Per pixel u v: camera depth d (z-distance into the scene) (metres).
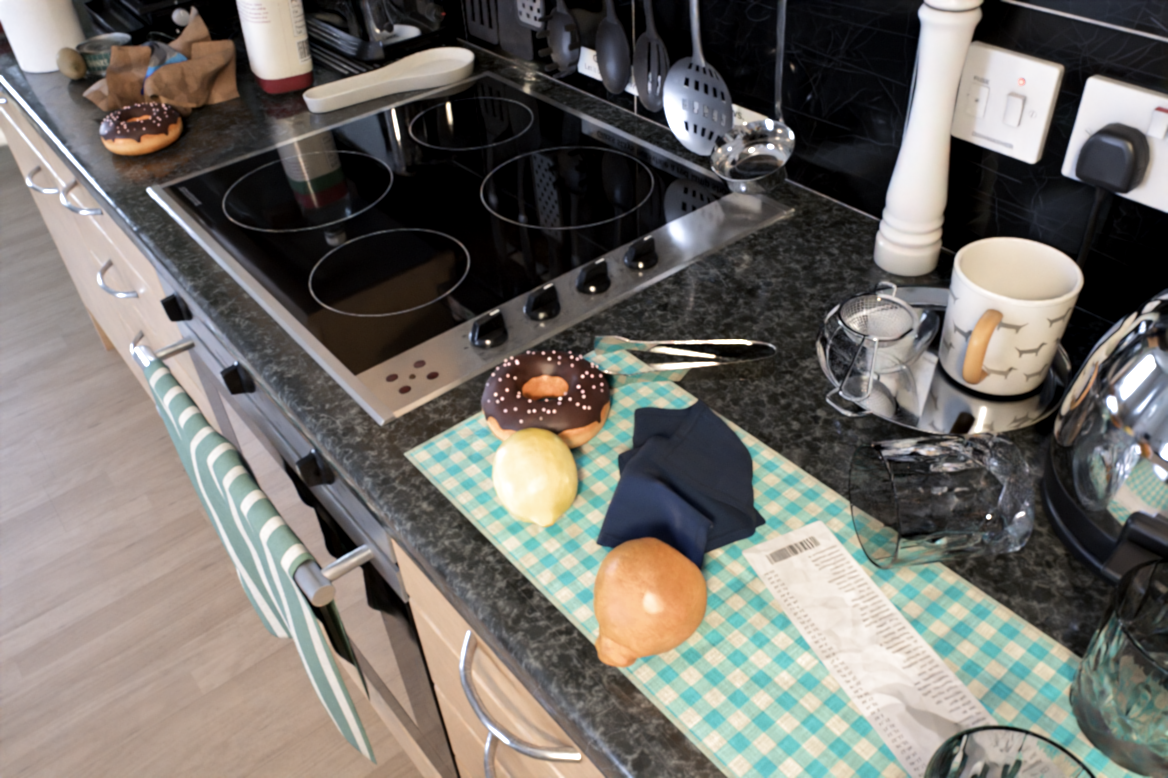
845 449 0.716
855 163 0.965
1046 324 0.697
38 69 1.467
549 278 0.915
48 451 2.136
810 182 1.026
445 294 0.903
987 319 0.686
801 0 0.926
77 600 1.793
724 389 0.779
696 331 0.843
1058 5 0.732
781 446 0.722
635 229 0.980
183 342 1.180
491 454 0.731
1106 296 0.811
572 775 0.690
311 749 1.528
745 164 1.010
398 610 0.921
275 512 0.931
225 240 1.008
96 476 2.063
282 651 1.681
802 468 0.703
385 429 0.761
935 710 0.542
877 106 0.912
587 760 0.641
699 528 0.621
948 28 0.749
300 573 0.873
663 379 0.781
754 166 1.006
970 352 0.691
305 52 1.311
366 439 0.753
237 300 0.922
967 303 0.715
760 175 0.995
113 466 2.086
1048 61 0.758
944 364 0.770
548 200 1.039
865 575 0.620
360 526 0.897
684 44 1.083
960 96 0.827
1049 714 0.536
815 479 0.692
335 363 0.826
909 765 0.517
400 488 0.708
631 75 1.181
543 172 1.092
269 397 0.848
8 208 3.106
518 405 0.712
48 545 1.909
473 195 1.057
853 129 0.947
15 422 2.224
